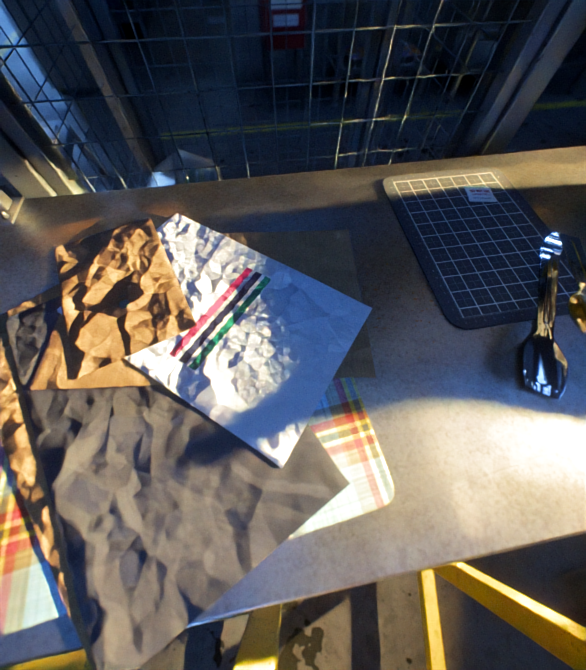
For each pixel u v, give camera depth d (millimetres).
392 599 859
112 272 370
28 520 246
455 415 294
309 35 2221
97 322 333
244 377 305
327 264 387
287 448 273
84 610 218
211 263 383
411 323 346
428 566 236
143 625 215
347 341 330
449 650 809
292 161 1898
